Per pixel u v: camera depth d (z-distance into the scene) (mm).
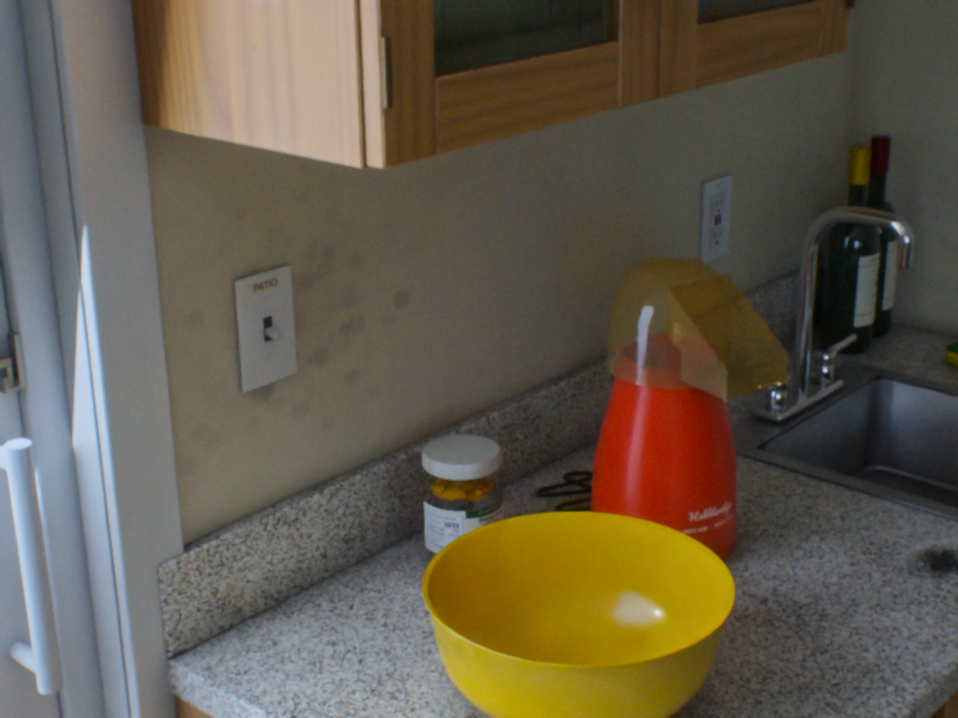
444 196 1574
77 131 1195
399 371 1582
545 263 1736
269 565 1469
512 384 1740
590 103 1235
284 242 1414
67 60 1174
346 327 1505
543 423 1771
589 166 1759
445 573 1331
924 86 2150
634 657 1359
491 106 1140
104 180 1225
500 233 1660
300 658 1395
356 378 1534
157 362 1311
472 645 1187
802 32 1475
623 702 1175
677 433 1495
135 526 1334
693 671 1203
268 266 1406
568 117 1217
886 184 2232
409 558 1579
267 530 1456
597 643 1380
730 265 2062
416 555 1586
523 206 1681
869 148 2067
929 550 1581
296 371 1458
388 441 1594
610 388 1865
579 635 1387
